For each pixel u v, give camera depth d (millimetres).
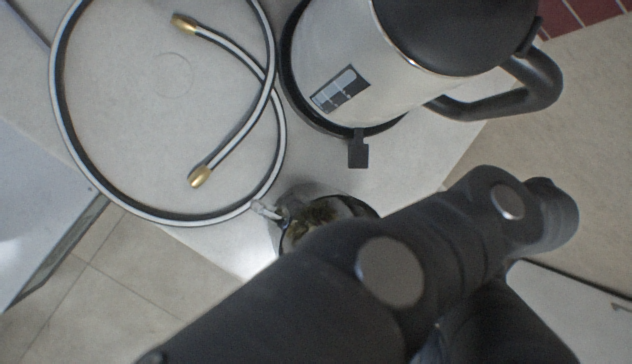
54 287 1204
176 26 350
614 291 1068
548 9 398
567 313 1149
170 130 372
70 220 907
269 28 364
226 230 399
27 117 343
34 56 336
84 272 1217
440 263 60
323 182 413
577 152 609
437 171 440
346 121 349
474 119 329
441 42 187
